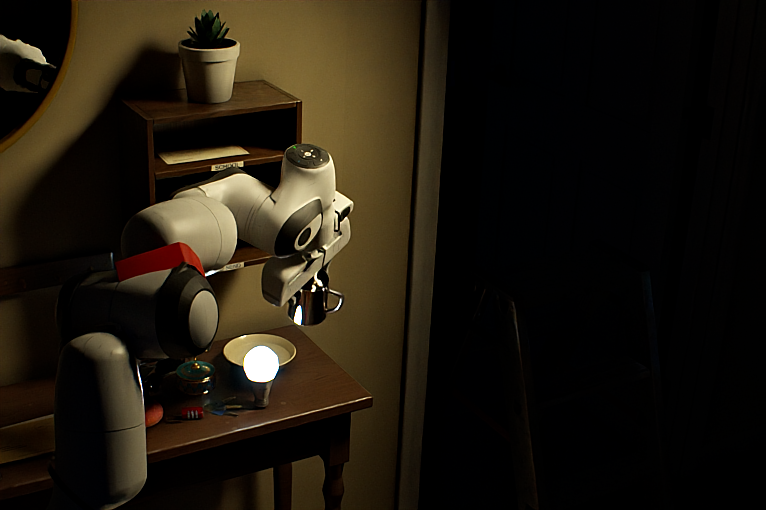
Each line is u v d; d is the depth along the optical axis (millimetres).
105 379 1294
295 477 2518
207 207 1496
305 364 2183
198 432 1942
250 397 2059
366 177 2317
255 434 1976
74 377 1292
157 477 1944
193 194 1569
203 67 1909
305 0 2097
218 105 1938
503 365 2646
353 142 2269
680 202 3331
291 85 2149
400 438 2629
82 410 1289
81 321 1370
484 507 3119
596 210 3402
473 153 4213
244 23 2051
